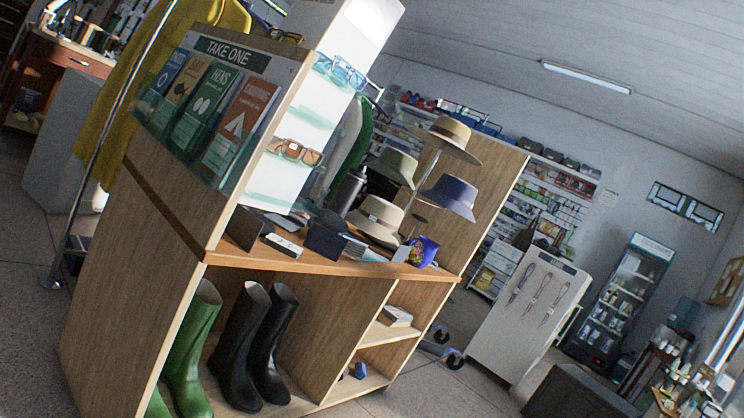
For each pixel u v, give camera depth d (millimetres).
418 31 6023
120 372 765
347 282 1437
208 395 1137
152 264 763
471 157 1607
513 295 2709
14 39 3169
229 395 1163
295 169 939
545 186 5862
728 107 3285
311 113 892
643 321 4770
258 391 1287
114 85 1353
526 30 4293
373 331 1561
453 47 5971
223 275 1414
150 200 821
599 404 2005
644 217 5054
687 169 4857
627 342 4813
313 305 1492
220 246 728
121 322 795
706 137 4115
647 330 4715
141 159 891
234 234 798
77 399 879
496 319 2769
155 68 1286
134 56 1301
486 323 2799
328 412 1507
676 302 4601
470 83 6919
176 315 688
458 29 5227
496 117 6531
